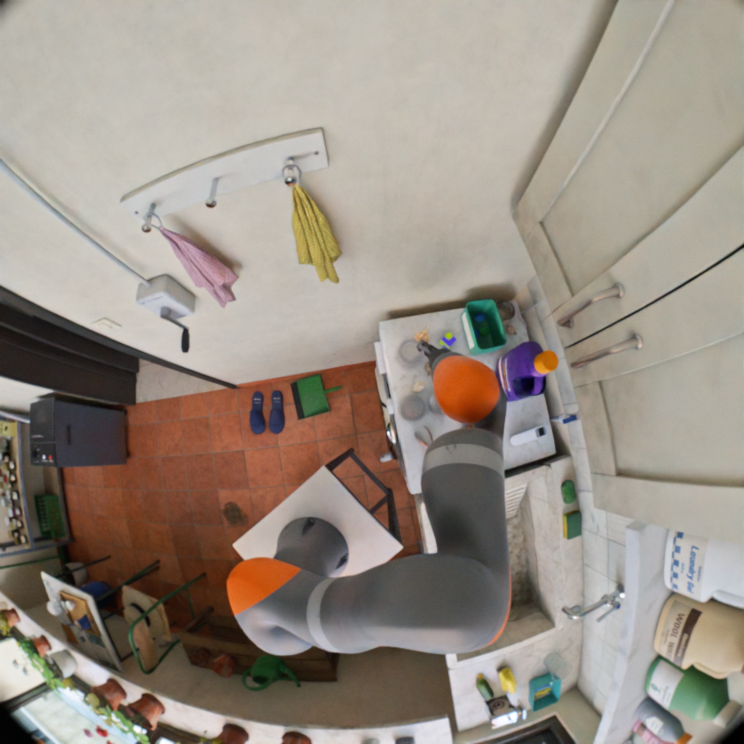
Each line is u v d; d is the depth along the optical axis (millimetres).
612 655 444
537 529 887
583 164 307
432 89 298
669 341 233
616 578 554
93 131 198
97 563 1385
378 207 533
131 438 1709
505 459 894
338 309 970
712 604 162
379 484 1536
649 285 251
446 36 219
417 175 463
